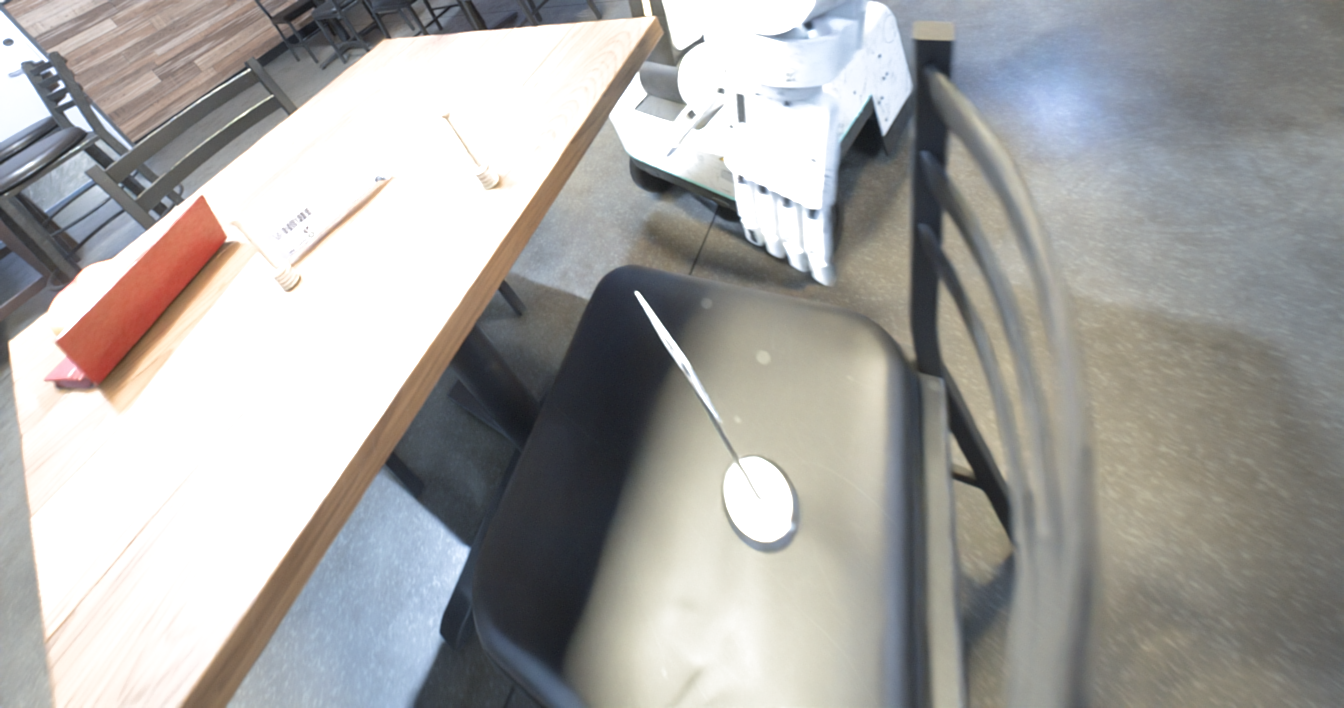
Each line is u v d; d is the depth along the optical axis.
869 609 0.403
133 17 4.258
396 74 1.021
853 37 0.376
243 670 0.319
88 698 0.320
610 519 0.518
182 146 3.860
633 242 1.360
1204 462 0.675
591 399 0.624
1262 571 0.593
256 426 0.440
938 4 1.631
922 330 0.511
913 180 0.427
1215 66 1.099
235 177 0.928
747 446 0.520
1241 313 0.774
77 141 2.021
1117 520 0.666
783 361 0.571
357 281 0.544
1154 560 0.629
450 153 0.681
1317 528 0.601
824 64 0.347
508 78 0.794
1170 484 0.671
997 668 0.613
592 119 0.626
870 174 1.232
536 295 1.350
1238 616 0.577
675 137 0.490
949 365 0.869
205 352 0.552
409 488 1.038
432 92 0.872
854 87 1.089
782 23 0.336
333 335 0.492
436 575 0.929
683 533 0.486
